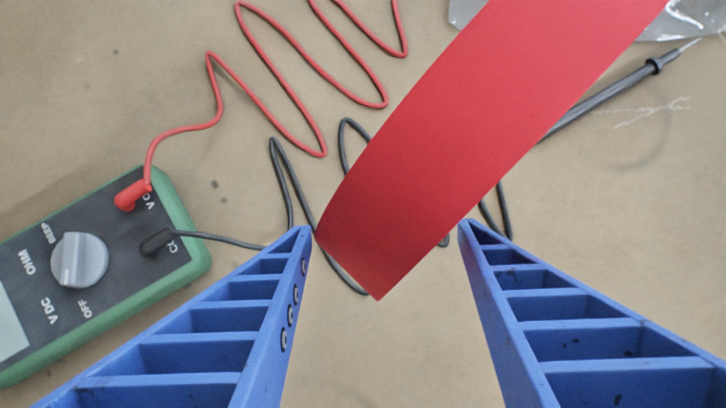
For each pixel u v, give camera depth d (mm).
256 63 380
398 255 121
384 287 133
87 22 389
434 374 339
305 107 371
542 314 102
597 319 91
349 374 341
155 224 326
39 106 378
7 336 316
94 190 334
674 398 79
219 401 81
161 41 384
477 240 140
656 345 87
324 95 374
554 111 100
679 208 354
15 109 378
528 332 90
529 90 100
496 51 101
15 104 379
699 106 366
